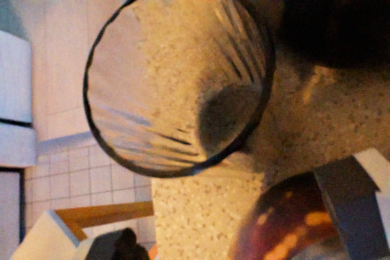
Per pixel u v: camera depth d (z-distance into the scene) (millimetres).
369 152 73
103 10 1422
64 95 1419
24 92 1456
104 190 1268
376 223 65
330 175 72
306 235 98
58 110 1417
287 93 186
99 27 1414
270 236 107
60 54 1468
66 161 1356
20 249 460
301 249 96
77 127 1365
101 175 1284
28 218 1376
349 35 138
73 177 1330
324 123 176
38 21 1553
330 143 173
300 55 166
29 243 456
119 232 87
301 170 176
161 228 199
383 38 136
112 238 86
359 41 140
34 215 1368
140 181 1219
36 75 1499
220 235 186
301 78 184
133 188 1224
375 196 62
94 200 1276
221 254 184
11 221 1299
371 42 139
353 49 145
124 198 1231
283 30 157
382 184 63
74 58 1435
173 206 199
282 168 180
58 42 1485
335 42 144
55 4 1532
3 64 1392
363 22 130
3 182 1297
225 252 183
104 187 1270
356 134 170
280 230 106
